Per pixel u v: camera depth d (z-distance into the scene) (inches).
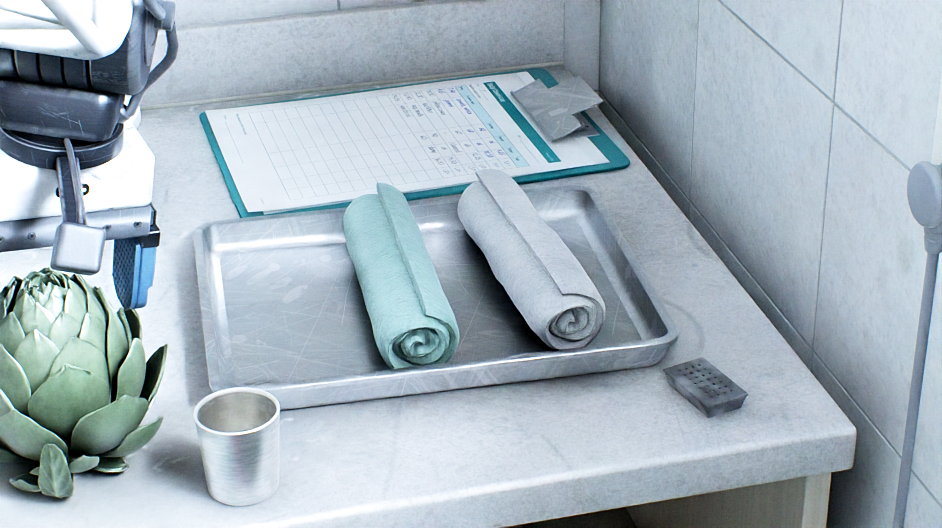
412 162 55.98
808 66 46.27
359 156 56.44
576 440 42.01
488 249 48.05
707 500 52.03
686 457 41.41
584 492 41.06
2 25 30.90
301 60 61.25
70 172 36.39
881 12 41.69
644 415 42.94
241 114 59.53
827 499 44.66
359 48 61.59
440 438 42.17
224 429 40.54
